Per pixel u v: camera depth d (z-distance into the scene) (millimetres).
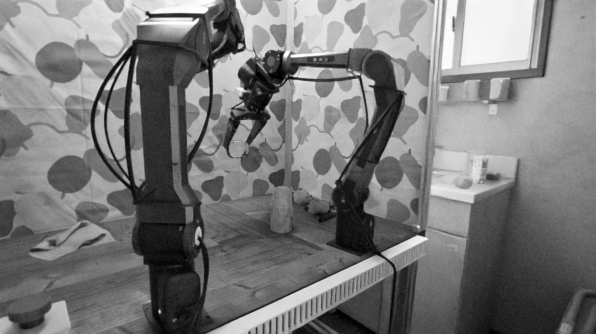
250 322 450
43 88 724
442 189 1056
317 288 547
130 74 388
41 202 751
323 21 1054
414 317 1211
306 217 936
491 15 1345
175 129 402
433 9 774
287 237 774
